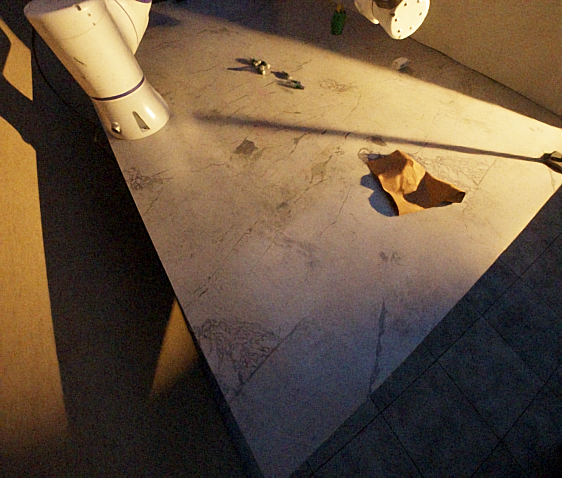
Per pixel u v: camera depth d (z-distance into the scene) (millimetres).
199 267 433
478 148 592
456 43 790
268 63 795
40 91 883
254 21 972
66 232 627
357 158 571
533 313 1131
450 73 773
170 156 574
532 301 1160
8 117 620
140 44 876
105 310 616
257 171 550
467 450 875
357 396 335
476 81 751
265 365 355
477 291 1189
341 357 361
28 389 340
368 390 339
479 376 1001
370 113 659
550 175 548
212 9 1043
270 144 595
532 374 1000
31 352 374
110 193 1062
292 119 644
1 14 856
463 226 477
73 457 346
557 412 927
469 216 489
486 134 619
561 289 1189
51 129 826
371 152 582
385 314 392
